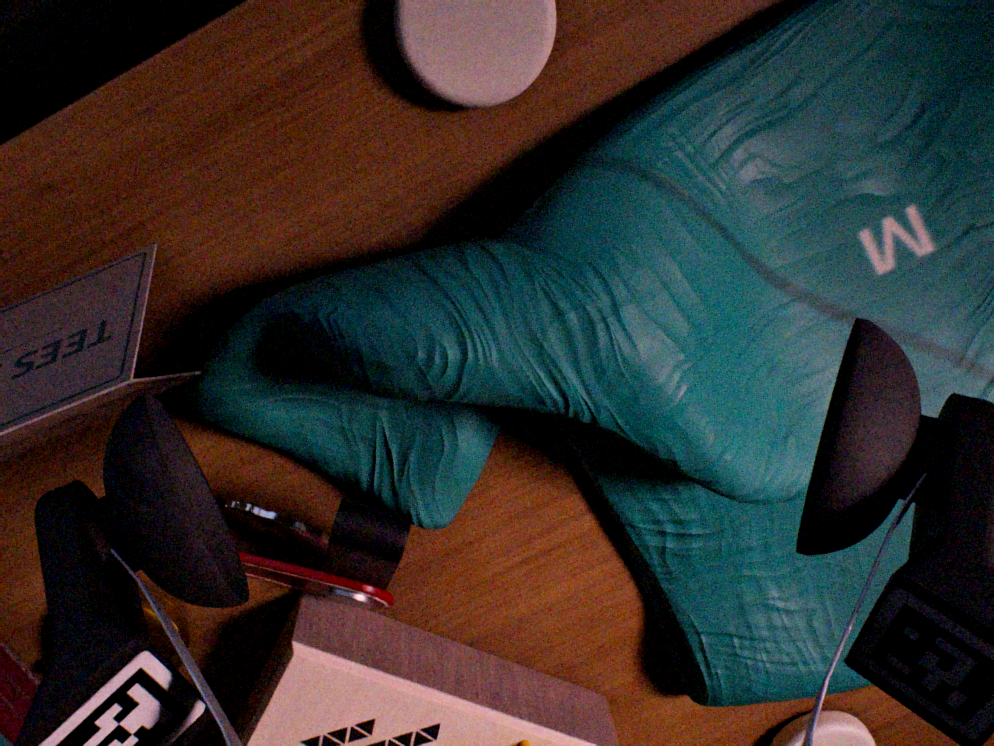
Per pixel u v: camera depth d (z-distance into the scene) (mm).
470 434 296
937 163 273
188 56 257
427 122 270
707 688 341
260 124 267
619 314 238
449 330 236
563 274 239
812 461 285
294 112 266
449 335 236
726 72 258
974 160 271
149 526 123
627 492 317
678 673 365
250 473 314
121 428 130
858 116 266
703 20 265
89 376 235
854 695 382
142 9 840
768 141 265
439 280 242
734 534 325
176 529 122
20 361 254
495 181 279
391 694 314
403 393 245
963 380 295
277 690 309
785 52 257
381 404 299
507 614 349
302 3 254
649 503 319
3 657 331
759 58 257
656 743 384
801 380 291
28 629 333
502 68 254
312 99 265
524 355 237
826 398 293
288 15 255
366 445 304
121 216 274
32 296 281
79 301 268
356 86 264
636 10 262
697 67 258
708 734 384
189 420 304
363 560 268
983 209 280
